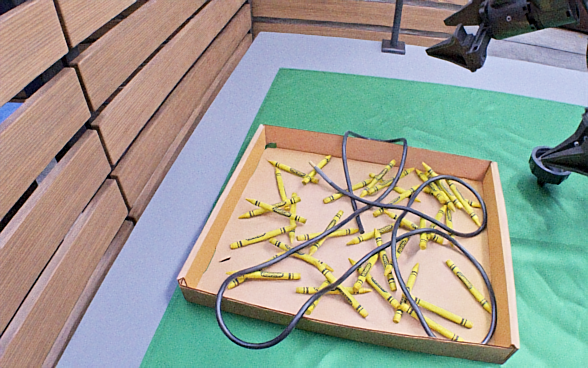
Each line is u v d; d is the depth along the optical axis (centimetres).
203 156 67.7
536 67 94.4
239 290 48.4
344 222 54.2
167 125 89.8
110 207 70.5
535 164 58.8
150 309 46.5
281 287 48.7
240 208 58.5
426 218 53.5
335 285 45.4
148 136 81.7
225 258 51.9
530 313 45.2
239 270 47.2
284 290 48.4
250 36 145.6
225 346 43.2
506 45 299.9
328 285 44.6
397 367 41.2
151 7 74.9
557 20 42.8
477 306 46.1
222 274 50.1
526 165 65.8
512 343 38.0
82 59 57.6
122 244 75.8
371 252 50.3
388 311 46.1
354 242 53.1
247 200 57.0
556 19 42.7
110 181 70.9
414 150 62.8
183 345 43.2
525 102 81.3
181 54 91.7
